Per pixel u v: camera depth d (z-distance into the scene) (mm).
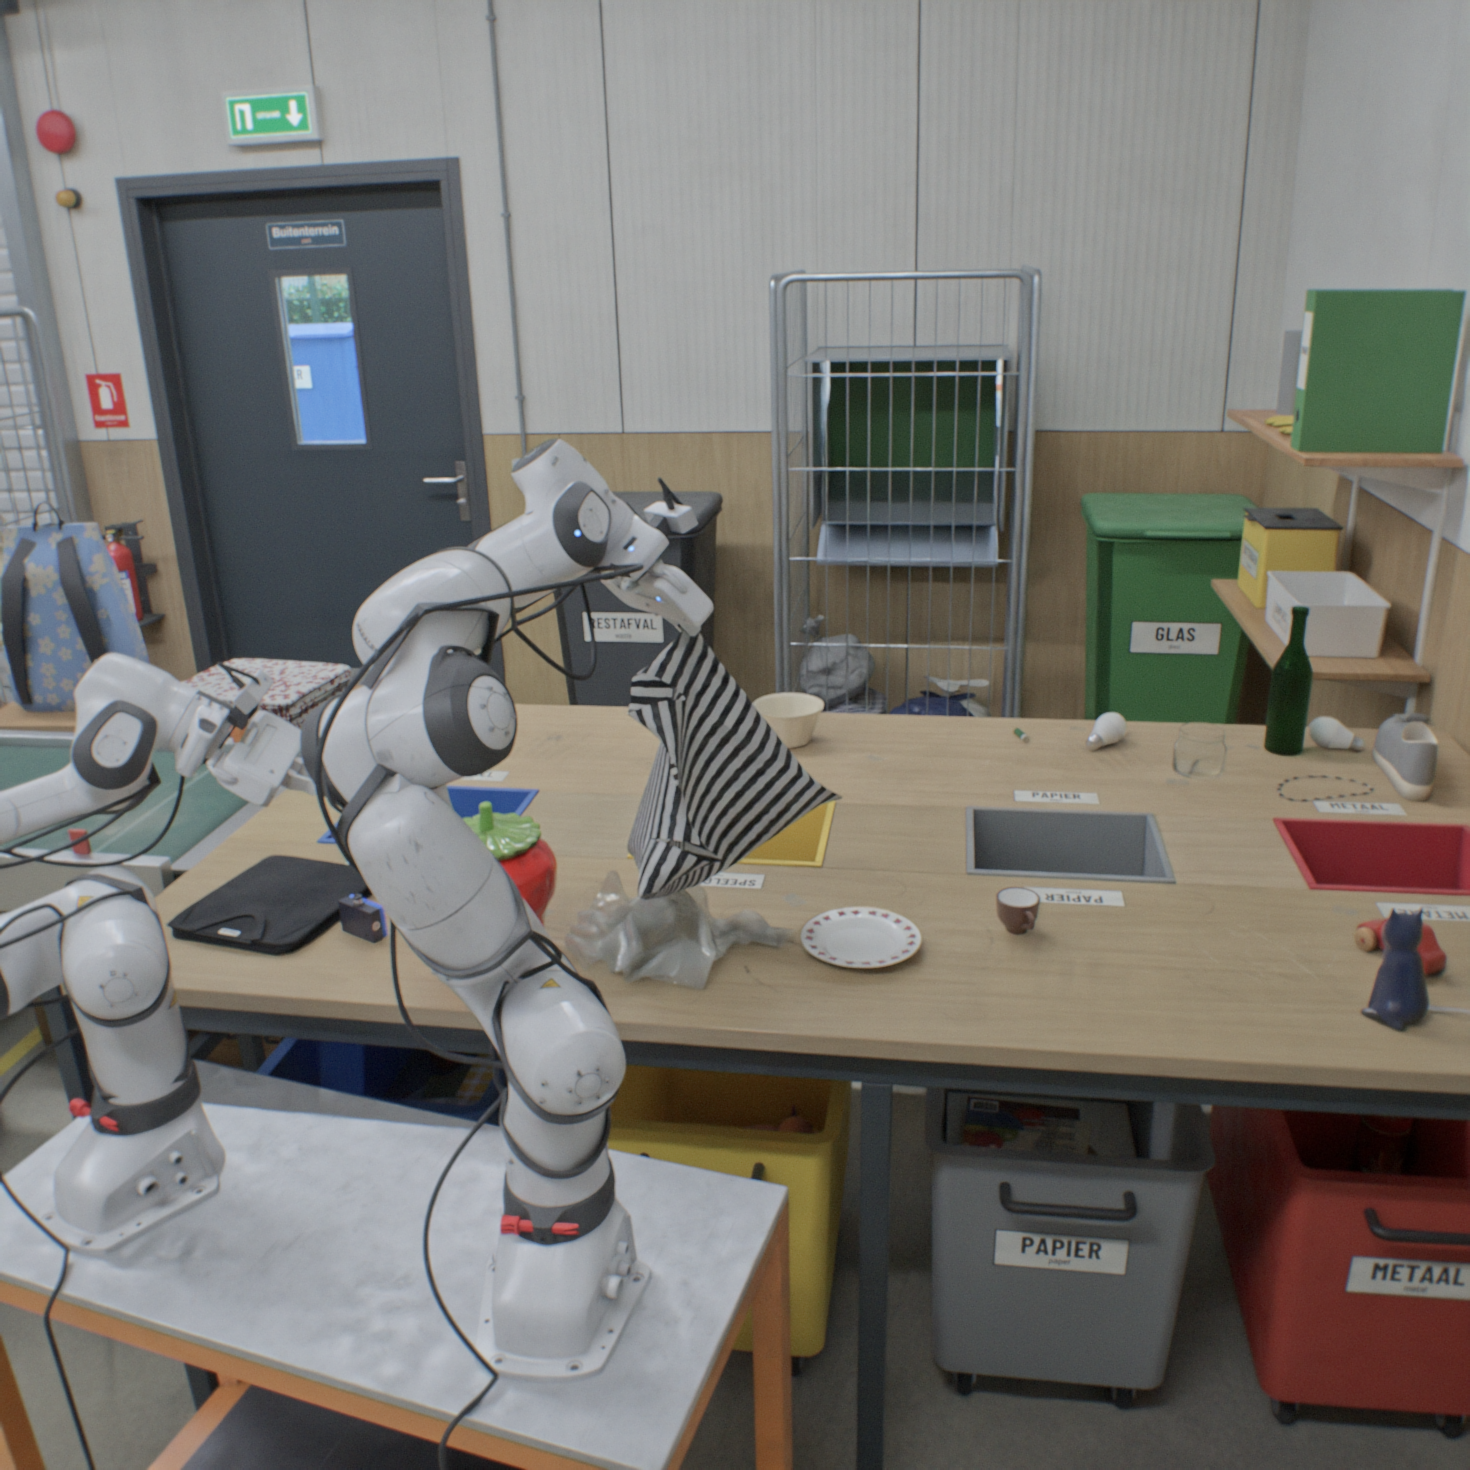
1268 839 2122
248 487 4908
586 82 4103
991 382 4347
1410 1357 1920
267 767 1648
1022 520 3750
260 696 1647
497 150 4221
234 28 4213
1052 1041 1606
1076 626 4469
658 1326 1357
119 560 4806
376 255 4520
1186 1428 2071
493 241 4327
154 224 4575
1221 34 3769
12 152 4393
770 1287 1573
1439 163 2693
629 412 4458
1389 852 2170
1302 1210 1852
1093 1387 2157
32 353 3297
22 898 2170
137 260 4534
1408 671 2694
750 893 2000
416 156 4268
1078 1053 1585
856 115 4012
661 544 1567
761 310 4268
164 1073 1520
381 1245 1480
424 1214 1527
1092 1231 1921
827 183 4096
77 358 4713
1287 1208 1876
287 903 1966
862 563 4310
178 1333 1367
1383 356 2530
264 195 4478
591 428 4499
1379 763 2384
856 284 4191
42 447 4787
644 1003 1716
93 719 1589
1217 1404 2112
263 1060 2931
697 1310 1377
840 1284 2399
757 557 4566
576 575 1514
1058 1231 1931
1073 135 3932
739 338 4311
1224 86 3817
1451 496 2609
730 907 1959
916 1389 2167
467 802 2424
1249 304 4019
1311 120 3697
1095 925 1874
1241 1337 2243
